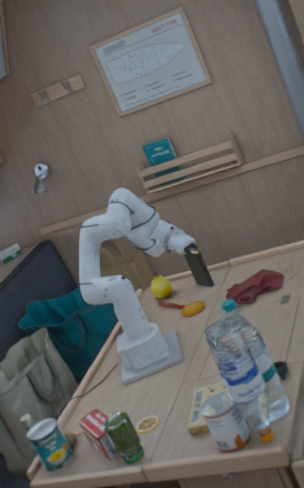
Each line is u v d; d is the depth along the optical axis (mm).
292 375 1845
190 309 2418
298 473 1580
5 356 2860
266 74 2781
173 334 2295
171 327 2386
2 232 3489
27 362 2731
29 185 3323
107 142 3109
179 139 3006
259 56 2758
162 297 2605
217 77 2842
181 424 1851
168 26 2804
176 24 2792
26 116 3167
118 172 3159
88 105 3057
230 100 2868
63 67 3013
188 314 2395
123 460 1813
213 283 2547
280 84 2783
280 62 2638
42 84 3076
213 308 2383
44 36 2976
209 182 3044
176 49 2835
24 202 3373
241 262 2621
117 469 1757
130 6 2817
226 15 2726
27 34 2994
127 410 2024
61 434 1897
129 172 3143
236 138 2932
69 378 2651
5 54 3048
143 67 2907
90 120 3086
